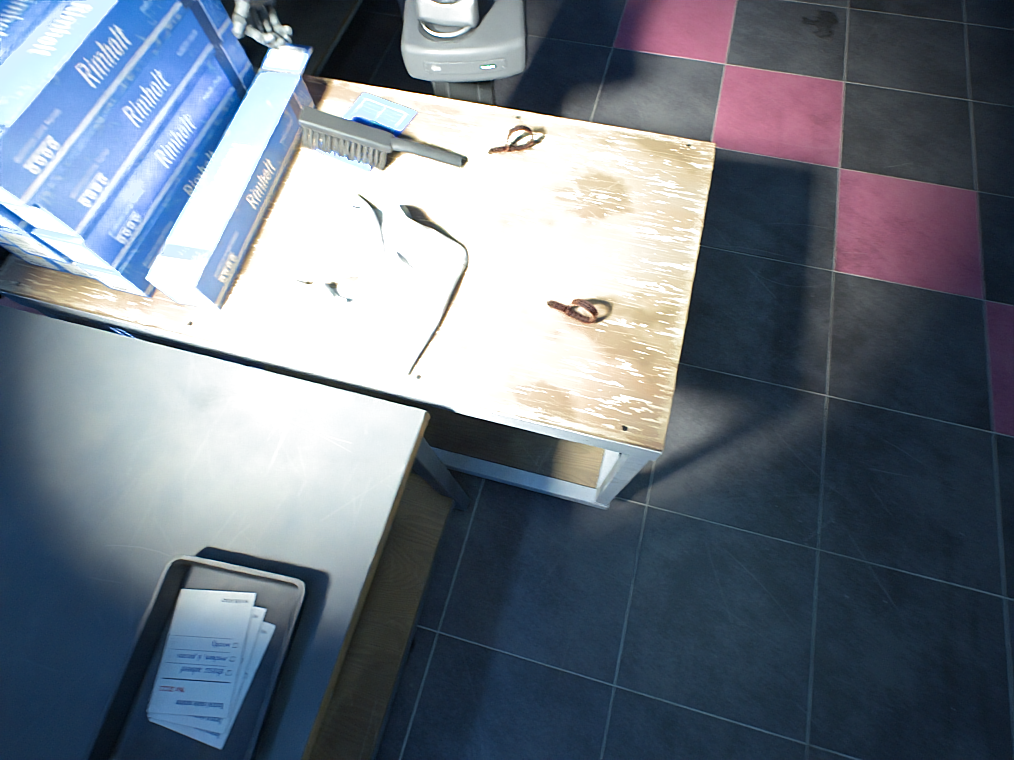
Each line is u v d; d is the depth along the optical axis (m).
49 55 0.670
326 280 0.883
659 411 0.776
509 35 1.109
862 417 1.578
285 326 0.852
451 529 1.489
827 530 1.457
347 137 0.897
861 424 1.570
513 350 0.822
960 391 1.600
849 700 1.301
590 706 1.313
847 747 1.264
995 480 1.495
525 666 1.352
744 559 1.435
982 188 1.891
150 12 0.761
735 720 1.293
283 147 0.957
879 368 1.637
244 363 1.416
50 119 0.667
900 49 2.177
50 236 0.748
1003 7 2.256
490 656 1.363
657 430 0.765
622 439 0.761
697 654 1.350
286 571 0.696
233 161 0.892
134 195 0.806
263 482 0.743
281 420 0.778
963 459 1.520
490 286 0.869
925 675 1.317
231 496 0.737
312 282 0.883
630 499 1.506
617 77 2.166
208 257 0.818
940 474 1.506
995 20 2.227
